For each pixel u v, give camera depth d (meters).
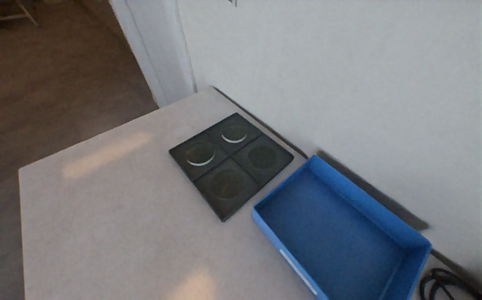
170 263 0.288
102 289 0.265
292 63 0.340
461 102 0.198
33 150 1.403
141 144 0.449
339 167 0.383
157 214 0.338
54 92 1.916
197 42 0.576
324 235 0.316
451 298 0.260
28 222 0.324
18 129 1.548
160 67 1.281
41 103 1.789
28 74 2.144
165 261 0.289
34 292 0.261
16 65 2.282
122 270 0.280
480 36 0.167
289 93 0.385
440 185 0.254
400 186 0.300
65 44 2.740
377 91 0.255
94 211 0.339
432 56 0.197
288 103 0.402
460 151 0.219
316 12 0.264
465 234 0.261
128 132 0.475
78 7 4.106
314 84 0.327
